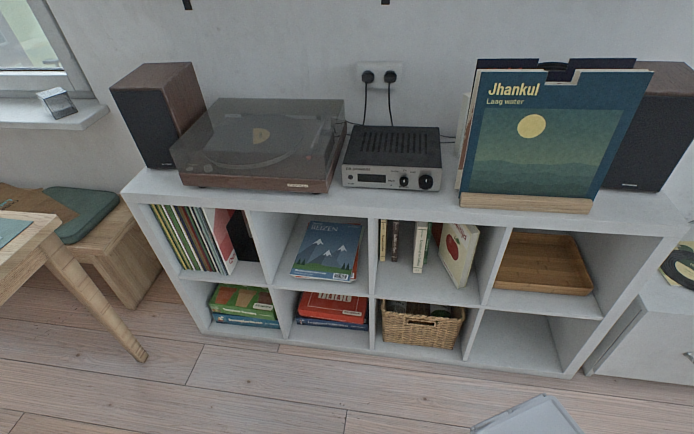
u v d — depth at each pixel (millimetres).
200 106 1161
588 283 1149
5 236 972
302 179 951
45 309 1726
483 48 1026
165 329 1607
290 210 1003
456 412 1286
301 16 1047
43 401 1399
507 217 901
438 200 955
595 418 1247
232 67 1181
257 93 1227
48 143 1530
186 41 1148
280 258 1335
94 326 1640
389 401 1326
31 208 1505
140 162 1518
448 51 1046
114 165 1553
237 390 1388
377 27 1034
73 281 1129
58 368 1497
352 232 1393
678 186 1206
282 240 1344
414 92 1140
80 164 1581
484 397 1318
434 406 1305
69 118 1280
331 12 1027
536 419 807
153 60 1208
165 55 1190
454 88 1112
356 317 1437
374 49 1074
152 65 1096
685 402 1268
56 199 1545
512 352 1398
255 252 1376
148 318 1655
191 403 1361
